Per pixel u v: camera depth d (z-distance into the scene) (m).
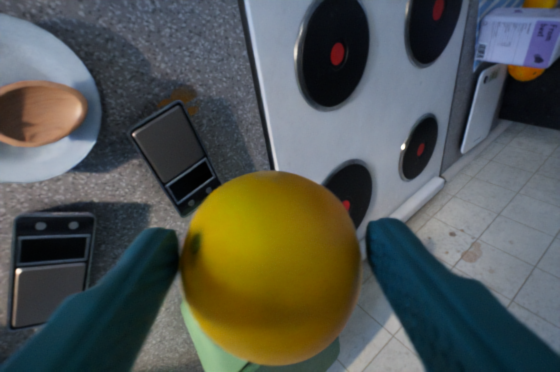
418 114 0.643
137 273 0.076
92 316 0.061
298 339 0.081
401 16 0.493
